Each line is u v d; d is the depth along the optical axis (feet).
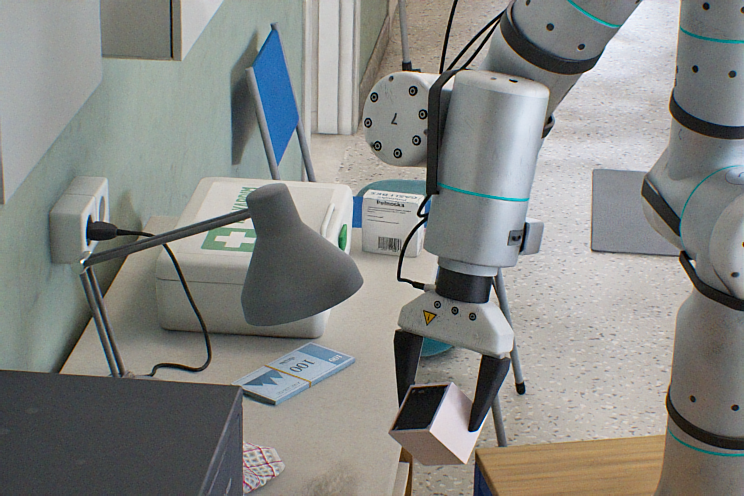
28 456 5.229
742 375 6.899
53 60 6.683
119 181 8.979
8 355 7.310
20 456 5.228
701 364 6.935
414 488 12.475
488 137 6.420
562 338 14.606
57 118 6.783
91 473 5.152
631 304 15.209
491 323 6.555
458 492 12.440
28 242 7.491
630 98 19.980
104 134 8.628
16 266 7.344
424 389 6.719
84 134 8.266
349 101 18.614
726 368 6.895
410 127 6.612
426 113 6.568
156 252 9.070
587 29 6.630
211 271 8.142
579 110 19.587
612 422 13.373
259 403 7.681
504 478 7.625
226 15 11.518
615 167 18.071
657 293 15.416
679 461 7.133
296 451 7.325
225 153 11.775
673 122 6.937
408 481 9.813
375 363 8.034
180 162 10.396
